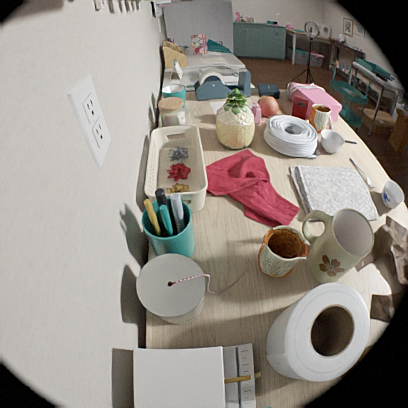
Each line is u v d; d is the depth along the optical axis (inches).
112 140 13.46
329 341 9.33
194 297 10.77
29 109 5.40
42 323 4.80
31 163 5.65
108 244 11.37
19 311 4.02
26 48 4.59
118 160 14.45
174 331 12.93
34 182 5.78
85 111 9.17
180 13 57.05
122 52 15.81
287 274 13.49
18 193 4.98
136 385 7.02
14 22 3.55
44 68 5.88
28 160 5.50
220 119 22.51
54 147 7.01
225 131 22.72
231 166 22.79
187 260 12.29
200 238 17.73
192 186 21.38
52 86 6.59
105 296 9.80
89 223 9.47
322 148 23.52
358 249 11.94
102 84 11.74
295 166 21.69
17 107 4.79
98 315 8.58
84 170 9.44
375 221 15.60
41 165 6.20
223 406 5.94
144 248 19.15
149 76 29.52
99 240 10.30
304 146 21.16
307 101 24.98
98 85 11.13
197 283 11.29
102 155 11.23
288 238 13.52
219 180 21.06
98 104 10.76
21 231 4.94
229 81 38.40
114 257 11.94
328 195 18.03
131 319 12.77
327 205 17.27
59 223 7.03
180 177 21.91
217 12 56.47
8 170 4.58
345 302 8.61
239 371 9.89
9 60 3.97
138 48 22.31
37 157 5.97
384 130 69.85
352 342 6.83
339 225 13.42
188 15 57.76
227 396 8.60
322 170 20.47
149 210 13.26
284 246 14.32
